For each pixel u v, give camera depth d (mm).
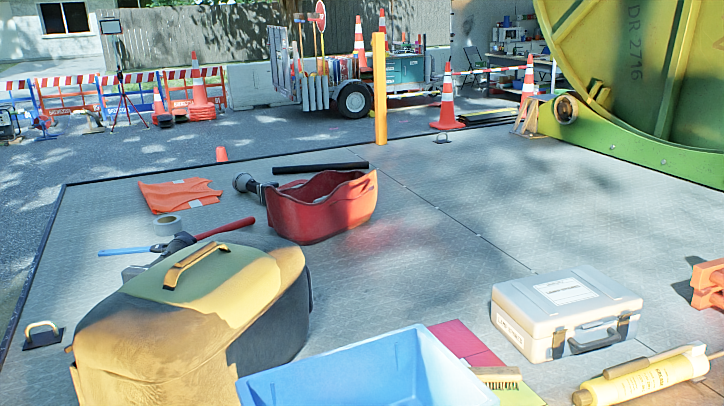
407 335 1105
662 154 2444
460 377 976
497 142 3092
